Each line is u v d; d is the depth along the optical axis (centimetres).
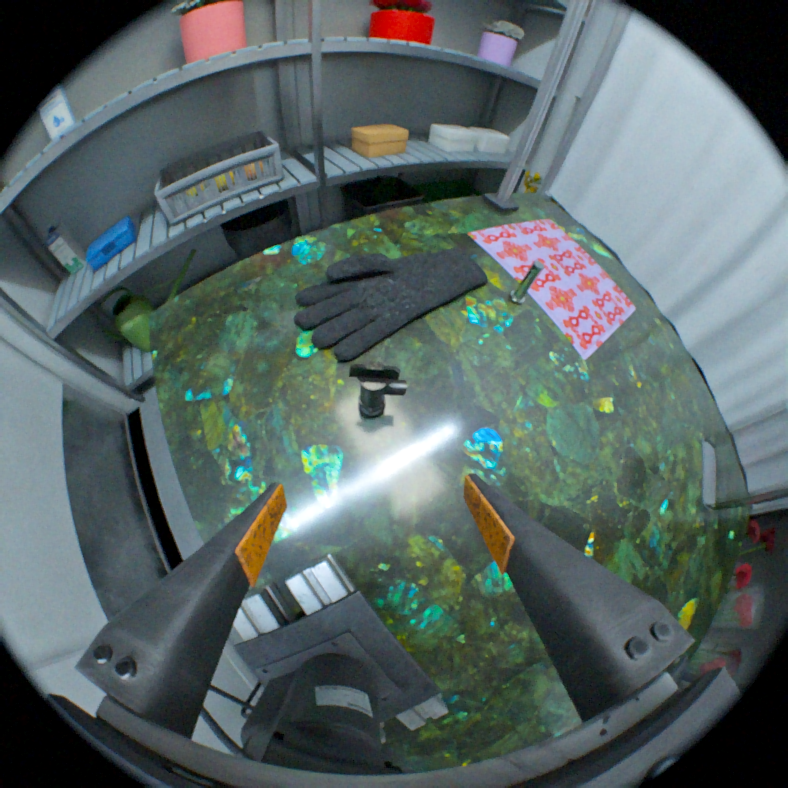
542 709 15.5
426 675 14.8
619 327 37.1
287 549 21.8
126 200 51.1
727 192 14.4
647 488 26.8
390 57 51.4
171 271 90.2
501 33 34.6
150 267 80.8
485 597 21.5
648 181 29.4
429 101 77.0
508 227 42.8
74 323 57.4
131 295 68.5
